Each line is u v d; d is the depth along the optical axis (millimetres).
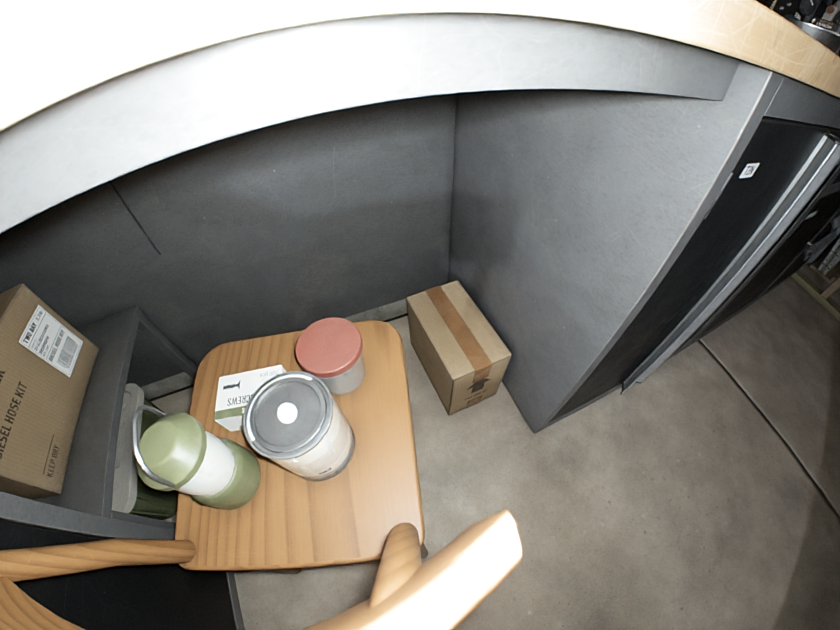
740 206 313
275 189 648
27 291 426
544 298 607
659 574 626
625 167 337
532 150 486
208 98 106
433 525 754
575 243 474
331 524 381
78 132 89
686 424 872
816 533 593
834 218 748
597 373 611
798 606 490
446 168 773
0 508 210
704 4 98
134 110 95
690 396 931
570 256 496
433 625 62
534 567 676
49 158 89
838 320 1098
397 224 854
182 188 554
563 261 517
